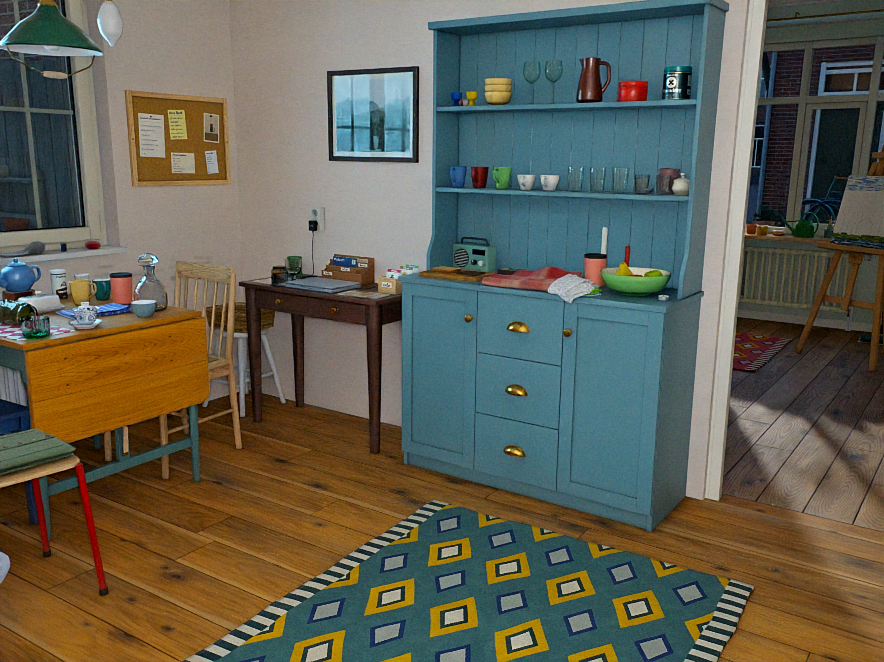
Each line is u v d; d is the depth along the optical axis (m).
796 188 6.893
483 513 3.269
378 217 4.135
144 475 3.619
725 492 3.509
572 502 3.317
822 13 6.164
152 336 3.197
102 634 2.444
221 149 4.523
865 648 2.426
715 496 3.424
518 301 3.260
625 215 3.379
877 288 5.524
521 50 3.516
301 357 4.541
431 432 3.636
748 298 7.180
